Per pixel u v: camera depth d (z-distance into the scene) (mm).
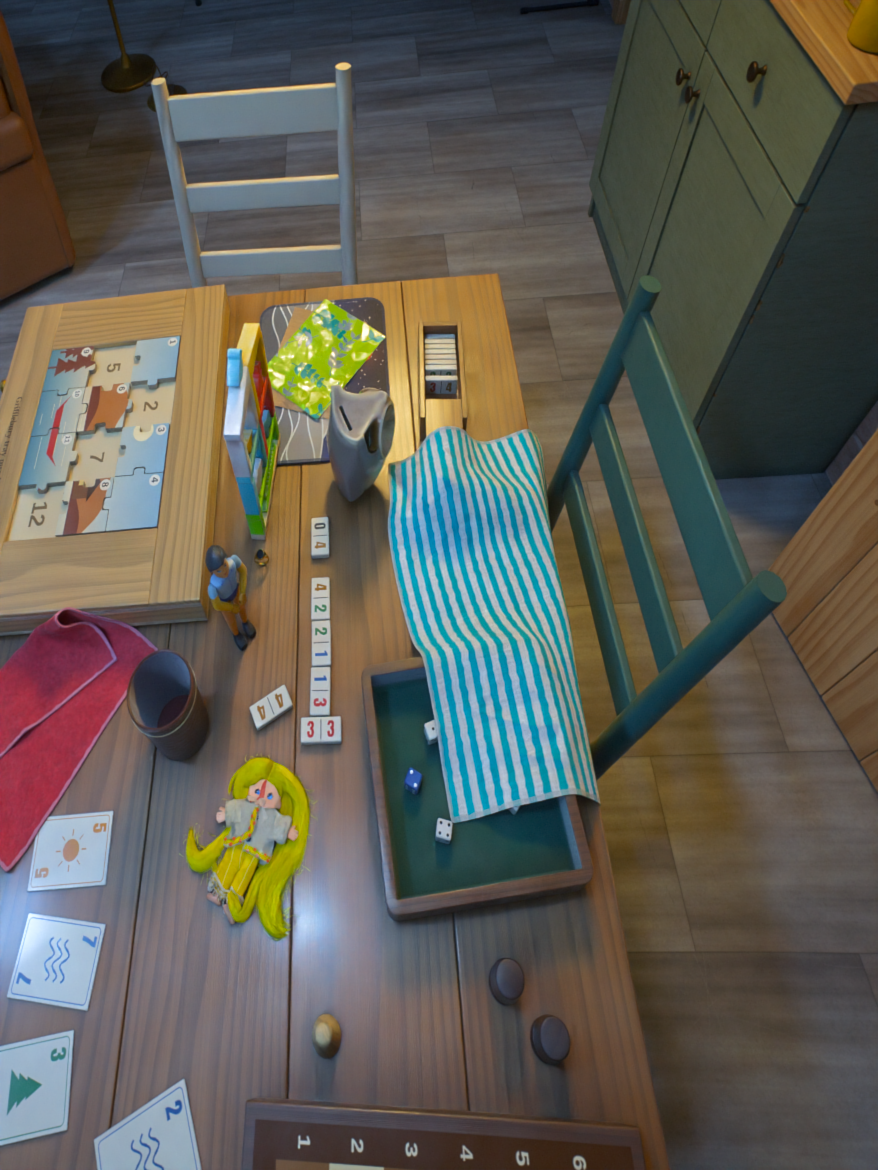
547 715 685
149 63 3064
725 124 1381
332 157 2587
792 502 1663
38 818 717
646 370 797
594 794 669
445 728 703
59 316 1050
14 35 3399
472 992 607
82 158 2762
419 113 2682
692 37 1501
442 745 698
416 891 645
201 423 910
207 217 2474
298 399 971
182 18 3309
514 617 771
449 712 710
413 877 651
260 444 824
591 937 618
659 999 1199
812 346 1396
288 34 3118
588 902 633
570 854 644
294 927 647
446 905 611
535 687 701
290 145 2656
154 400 951
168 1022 618
